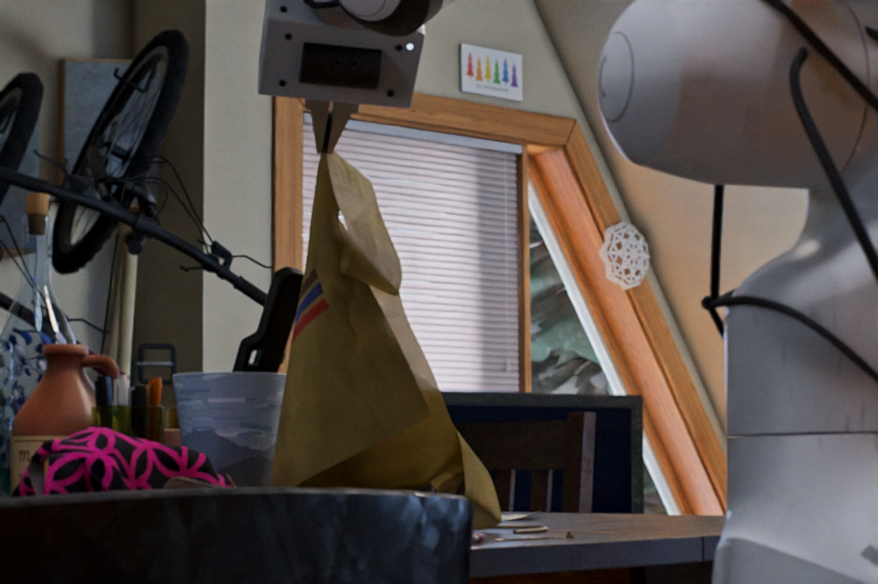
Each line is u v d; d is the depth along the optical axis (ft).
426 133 17.222
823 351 2.956
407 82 4.903
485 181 17.788
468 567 3.746
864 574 2.780
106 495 3.069
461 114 17.448
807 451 2.946
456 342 17.385
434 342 17.198
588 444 8.516
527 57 18.173
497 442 8.914
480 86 17.664
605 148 18.677
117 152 14.742
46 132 16.052
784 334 2.986
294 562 3.325
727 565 2.986
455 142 17.455
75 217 16.182
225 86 15.736
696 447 19.360
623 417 16.898
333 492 3.402
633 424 16.971
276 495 3.293
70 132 15.828
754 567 2.947
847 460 2.927
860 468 2.924
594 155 18.693
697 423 19.323
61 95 16.117
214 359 15.441
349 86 4.841
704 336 19.104
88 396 5.732
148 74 16.228
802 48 2.948
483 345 17.601
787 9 2.948
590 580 5.818
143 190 13.619
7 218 15.207
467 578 3.745
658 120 2.960
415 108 17.072
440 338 17.242
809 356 2.962
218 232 15.571
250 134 15.873
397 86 4.911
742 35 2.942
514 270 17.961
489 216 17.783
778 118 2.968
